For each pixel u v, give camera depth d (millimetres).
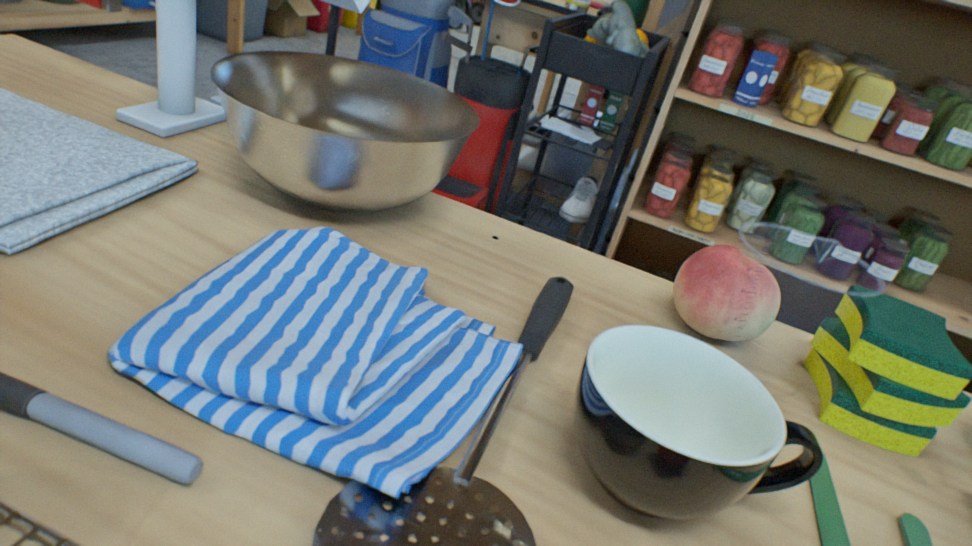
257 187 590
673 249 2196
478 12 7010
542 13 2164
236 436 337
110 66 3251
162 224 499
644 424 401
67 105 649
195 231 501
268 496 311
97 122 631
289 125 480
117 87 722
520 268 573
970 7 1377
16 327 369
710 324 515
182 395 345
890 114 1617
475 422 381
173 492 301
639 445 309
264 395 336
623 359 393
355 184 517
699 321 519
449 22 2057
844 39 1793
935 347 440
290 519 303
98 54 3364
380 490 314
